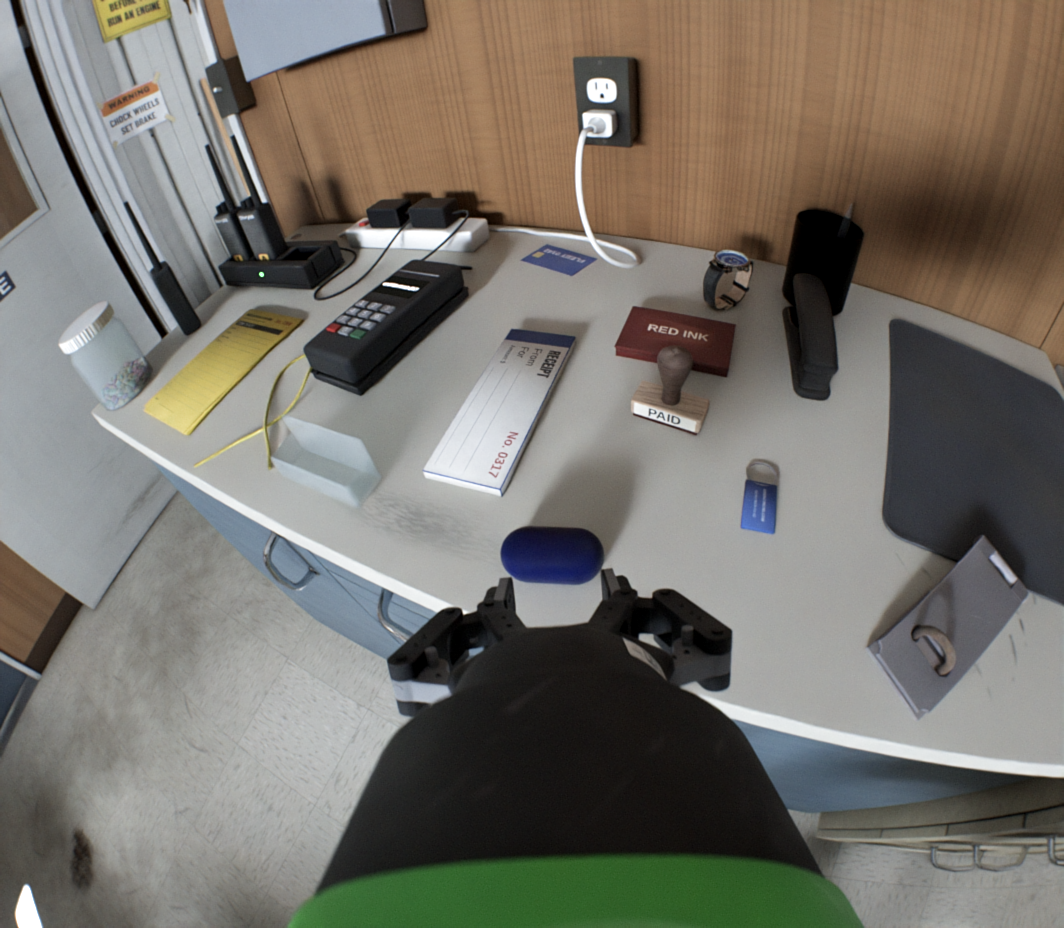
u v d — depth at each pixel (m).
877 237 0.477
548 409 0.436
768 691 0.264
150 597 1.386
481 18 0.456
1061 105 0.223
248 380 0.528
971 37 0.240
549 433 0.418
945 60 0.278
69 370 1.137
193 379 0.542
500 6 0.437
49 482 1.132
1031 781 0.277
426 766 0.073
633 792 0.059
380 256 0.646
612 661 0.125
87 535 1.306
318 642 1.262
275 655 1.240
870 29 0.300
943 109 0.321
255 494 0.410
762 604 0.301
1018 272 0.393
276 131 0.693
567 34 0.445
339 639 1.265
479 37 0.479
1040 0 0.153
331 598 0.736
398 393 0.473
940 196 0.395
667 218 0.596
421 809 0.061
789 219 0.520
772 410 0.409
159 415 0.505
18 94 0.598
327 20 0.426
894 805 0.498
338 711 1.131
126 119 1.049
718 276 0.469
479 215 0.709
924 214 0.422
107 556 1.398
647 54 0.434
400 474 0.407
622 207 0.610
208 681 1.188
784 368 0.442
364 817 0.067
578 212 0.643
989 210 0.368
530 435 0.414
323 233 0.801
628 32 0.420
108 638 1.281
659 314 0.486
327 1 0.403
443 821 0.057
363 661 1.219
